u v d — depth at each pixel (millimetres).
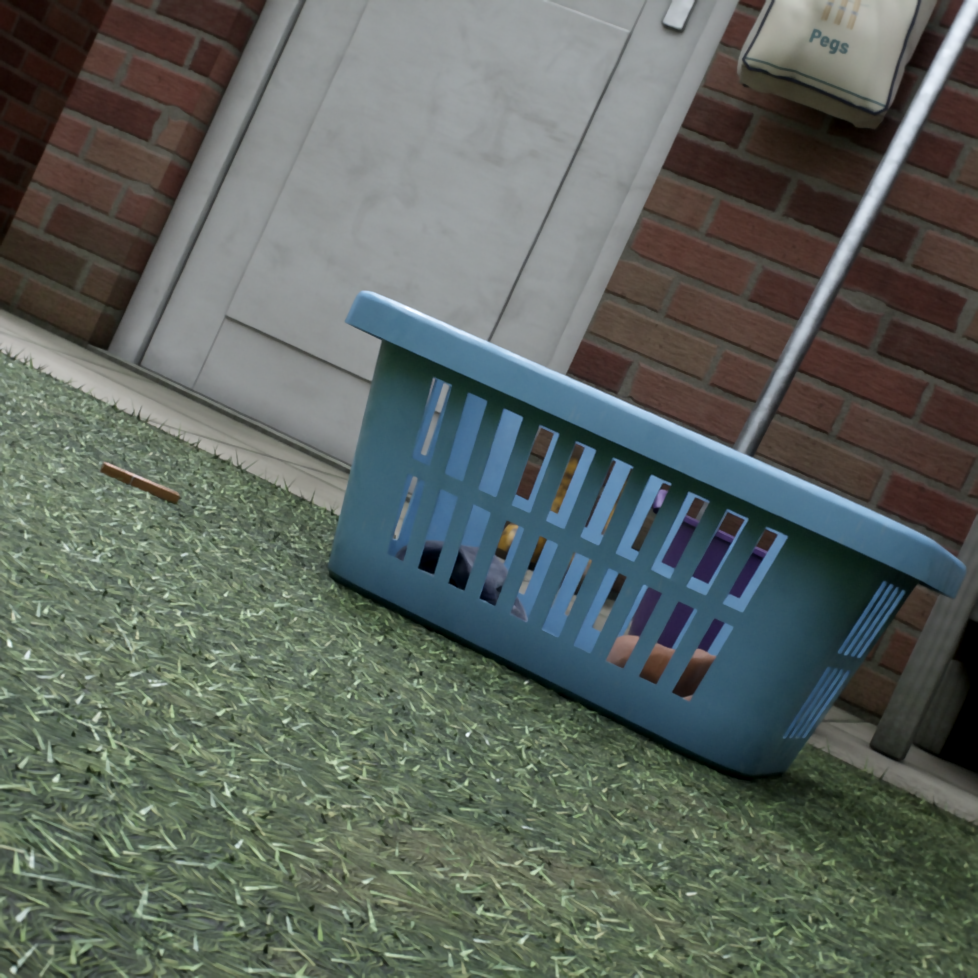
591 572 1752
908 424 3268
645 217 3445
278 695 1165
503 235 3610
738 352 3369
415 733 1245
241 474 2550
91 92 3810
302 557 1907
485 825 1063
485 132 3643
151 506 1787
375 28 3734
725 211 3403
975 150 3284
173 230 3803
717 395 3372
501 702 1554
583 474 2073
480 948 815
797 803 1760
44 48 5986
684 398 3389
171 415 3025
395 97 3706
